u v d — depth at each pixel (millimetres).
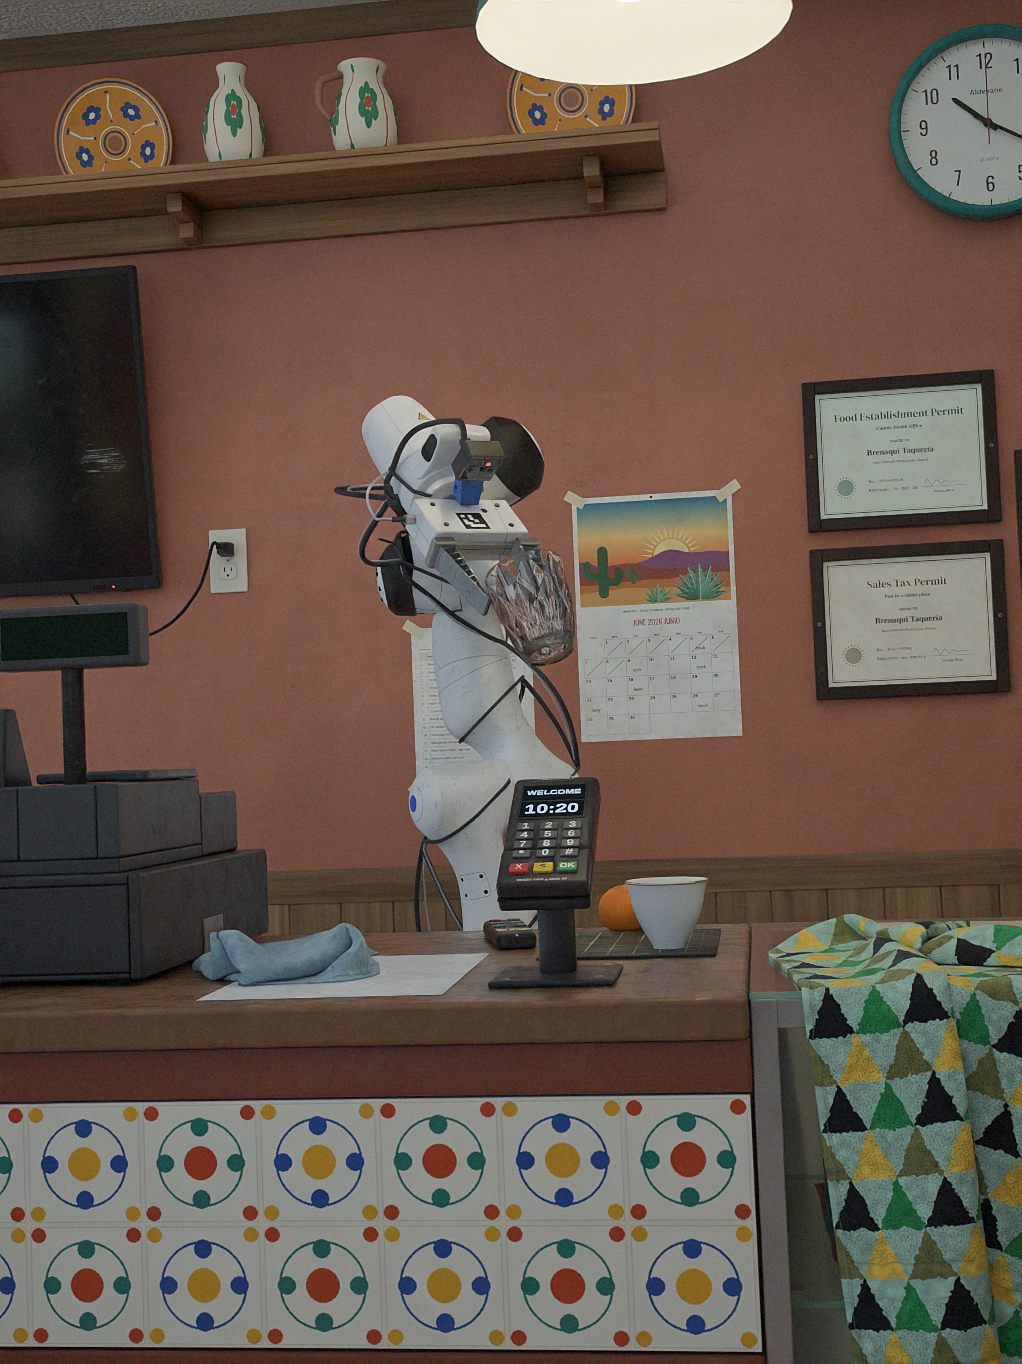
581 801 1559
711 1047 1400
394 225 3077
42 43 3199
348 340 3100
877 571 2941
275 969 1575
